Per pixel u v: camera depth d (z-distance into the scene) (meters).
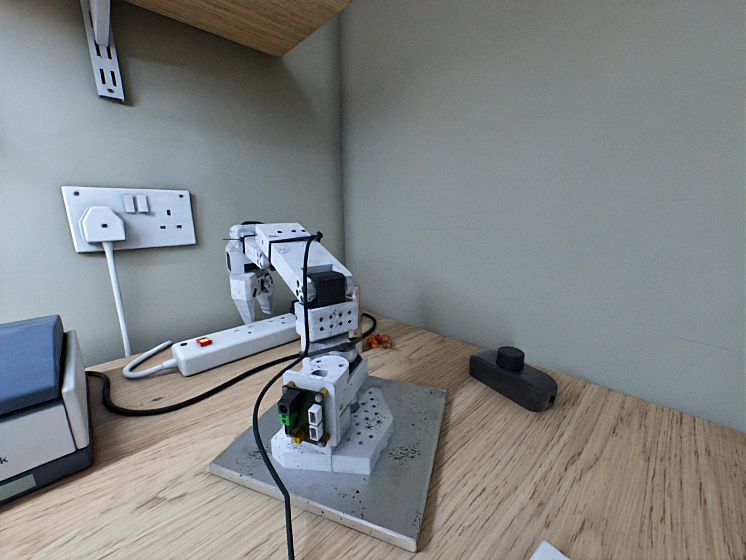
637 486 0.222
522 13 0.389
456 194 0.496
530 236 0.425
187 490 0.225
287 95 0.574
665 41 0.304
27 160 0.362
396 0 0.519
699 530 0.191
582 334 0.399
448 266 0.530
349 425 0.254
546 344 0.433
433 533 0.192
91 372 0.388
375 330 0.526
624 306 0.362
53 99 0.369
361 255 0.691
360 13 0.580
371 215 0.647
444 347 0.456
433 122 0.505
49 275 0.389
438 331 0.568
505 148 0.430
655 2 0.305
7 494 0.214
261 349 0.446
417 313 0.598
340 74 0.646
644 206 0.335
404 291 0.614
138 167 0.436
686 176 0.309
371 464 0.225
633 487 0.222
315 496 0.208
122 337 0.452
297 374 0.214
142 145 0.435
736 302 0.299
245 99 0.523
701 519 0.198
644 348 0.355
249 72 0.521
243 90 0.518
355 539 0.189
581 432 0.277
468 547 0.184
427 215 0.544
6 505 0.215
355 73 0.614
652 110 0.319
